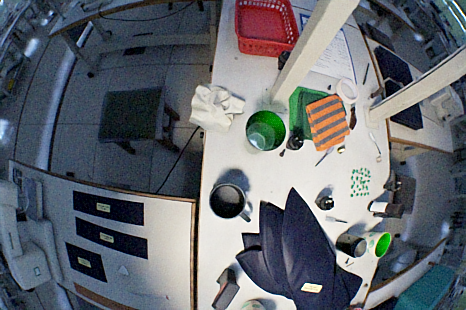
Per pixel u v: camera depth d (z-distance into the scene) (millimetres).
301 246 468
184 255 514
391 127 626
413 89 355
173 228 526
